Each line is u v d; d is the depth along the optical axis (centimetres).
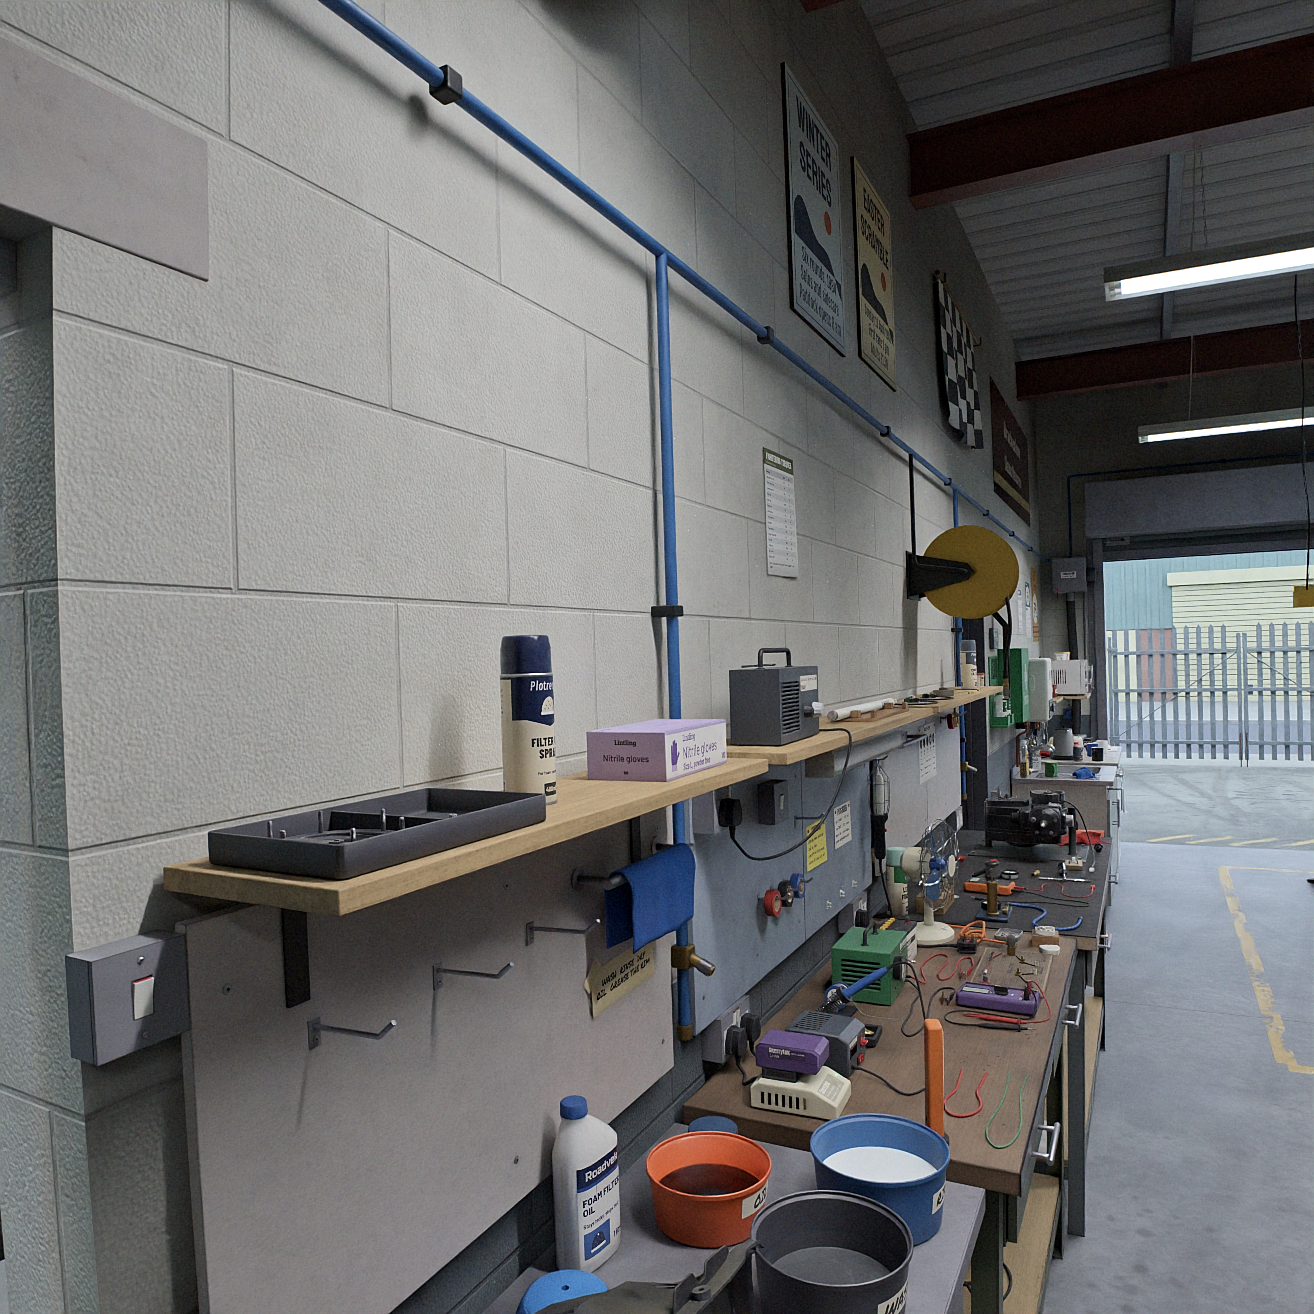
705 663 189.6
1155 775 1201.3
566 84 147.9
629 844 153.4
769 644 221.7
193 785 87.4
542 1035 130.4
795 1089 166.0
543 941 131.2
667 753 131.2
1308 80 314.1
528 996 127.7
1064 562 777.6
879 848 276.8
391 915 105.1
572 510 147.0
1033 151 357.2
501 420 131.2
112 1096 79.2
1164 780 1155.1
